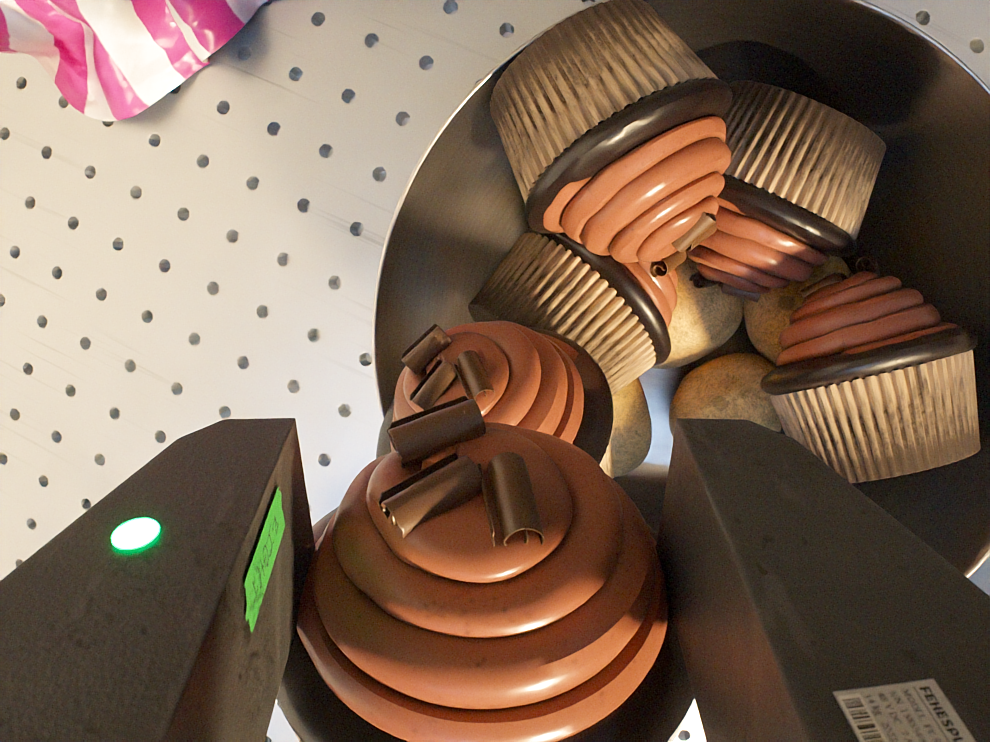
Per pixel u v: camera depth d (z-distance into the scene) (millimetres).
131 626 67
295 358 321
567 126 176
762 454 92
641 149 173
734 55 229
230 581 73
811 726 57
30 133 320
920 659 63
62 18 297
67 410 337
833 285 220
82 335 331
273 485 89
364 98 302
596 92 173
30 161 322
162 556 76
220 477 88
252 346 323
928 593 70
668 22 209
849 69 214
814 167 206
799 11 196
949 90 193
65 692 60
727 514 82
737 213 217
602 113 174
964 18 272
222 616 71
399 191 306
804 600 70
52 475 343
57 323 332
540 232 210
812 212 208
